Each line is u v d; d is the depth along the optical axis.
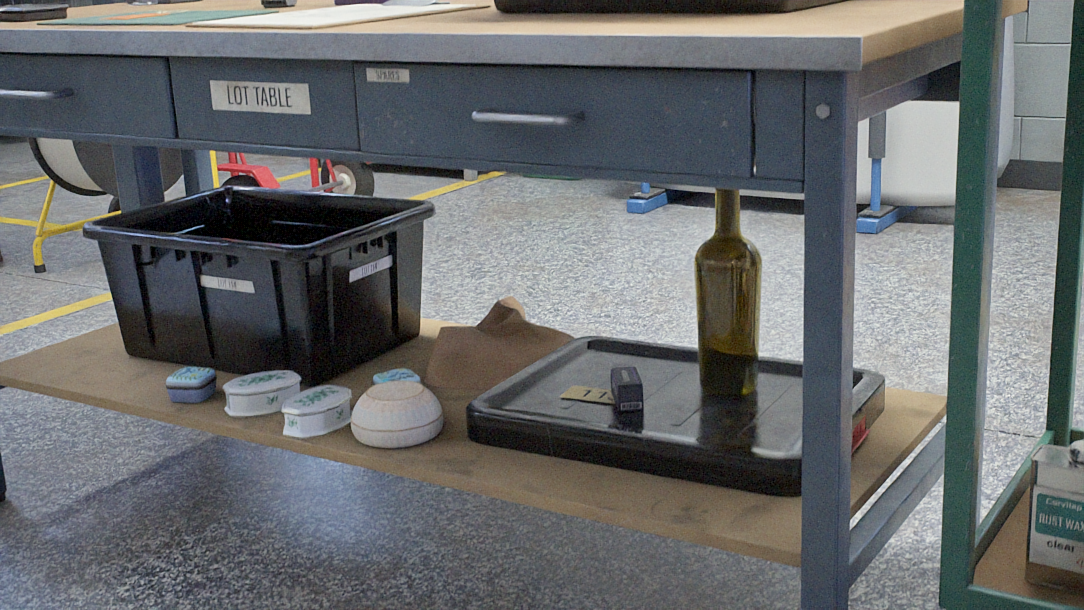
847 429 1.317
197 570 1.901
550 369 1.859
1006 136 3.904
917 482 1.578
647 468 1.588
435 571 1.865
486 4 1.830
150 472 2.256
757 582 1.793
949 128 3.605
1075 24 1.546
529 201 4.271
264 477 2.213
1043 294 3.022
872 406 1.699
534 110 1.387
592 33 1.309
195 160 2.435
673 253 3.537
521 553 1.906
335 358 1.958
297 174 4.925
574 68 1.348
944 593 1.326
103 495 2.172
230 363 2.009
